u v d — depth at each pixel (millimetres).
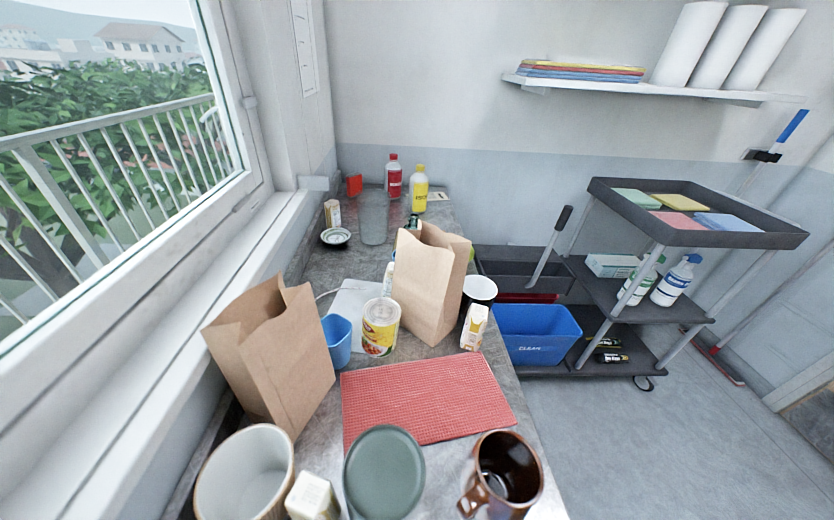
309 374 446
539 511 397
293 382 412
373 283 764
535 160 1327
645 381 1484
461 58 1088
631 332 1638
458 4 997
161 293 382
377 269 820
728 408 1466
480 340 585
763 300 1524
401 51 1070
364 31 1032
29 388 245
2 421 228
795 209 1413
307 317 408
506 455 408
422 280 547
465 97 1166
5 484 230
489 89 1152
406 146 1271
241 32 554
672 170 1377
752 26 910
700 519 1094
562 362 1446
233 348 355
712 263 1730
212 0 472
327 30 1027
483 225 1522
